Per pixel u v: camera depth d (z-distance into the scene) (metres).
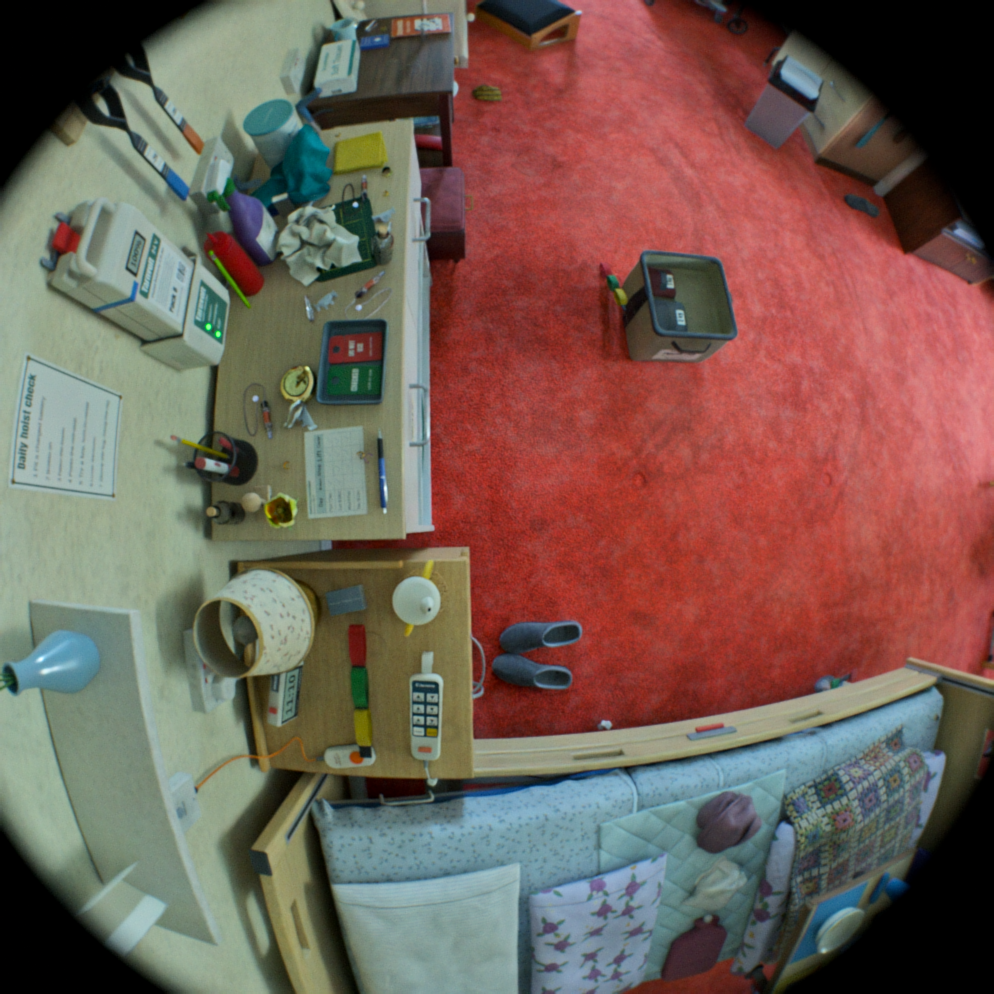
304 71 1.067
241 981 0.592
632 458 1.703
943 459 1.717
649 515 1.697
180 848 0.381
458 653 0.964
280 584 0.777
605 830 1.034
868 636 1.685
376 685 0.960
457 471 1.698
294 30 0.902
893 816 0.912
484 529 1.692
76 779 0.380
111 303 0.474
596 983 0.933
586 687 1.675
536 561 1.689
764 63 1.769
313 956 0.763
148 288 0.511
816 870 0.928
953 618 1.689
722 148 1.760
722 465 1.705
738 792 1.059
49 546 0.435
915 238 1.620
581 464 1.701
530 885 0.988
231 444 0.751
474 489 1.696
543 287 1.723
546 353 1.714
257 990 0.631
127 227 0.436
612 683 1.676
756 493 1.702
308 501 0.840
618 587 1.688
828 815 0.963
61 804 0.363
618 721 1.671
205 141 0.673
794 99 1.380
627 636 1.682
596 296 1.723
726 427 1.710
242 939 0.668
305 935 0.766
